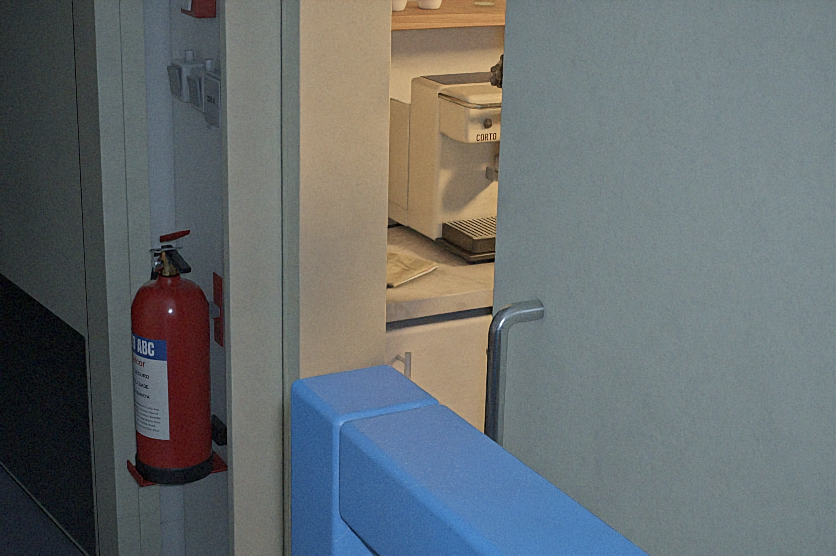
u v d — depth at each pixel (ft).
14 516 11.881
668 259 4.284
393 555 3.161
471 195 9.375
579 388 4.810
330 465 3.422
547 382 4.988
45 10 10.049
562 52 4.651
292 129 7.426
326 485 3.461
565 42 4.629
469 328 8.633
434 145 9.174
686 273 4.214
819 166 3.667
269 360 7.918
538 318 4.958
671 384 4.347
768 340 3.926
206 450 8.915
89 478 10.803
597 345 4.681
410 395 3.509
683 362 4.280
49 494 11.668
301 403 3.540
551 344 4.934
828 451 3.767
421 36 9.943
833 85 3.587
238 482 8.047
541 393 5.033
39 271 11.019
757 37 3.814
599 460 4.755
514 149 4.993
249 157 7.512
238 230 7.602
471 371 8.732
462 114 8.798
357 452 3.268
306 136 7.380
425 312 8.396
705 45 4.009
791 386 3.865
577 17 4.551
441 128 9.061
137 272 9.417
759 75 3.826
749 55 3.851
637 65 4.301
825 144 3.638
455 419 3.374
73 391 10.792
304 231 7.532
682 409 4.313
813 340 3.766
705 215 4.102
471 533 2.840
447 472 3.095
